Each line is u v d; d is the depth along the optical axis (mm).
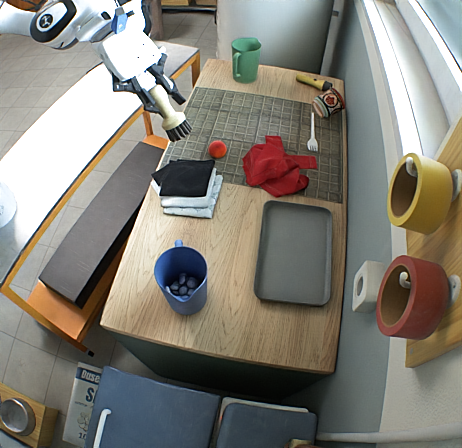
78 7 549
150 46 640
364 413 544
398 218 408
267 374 964
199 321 878
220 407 845
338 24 1765
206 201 1034
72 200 2135
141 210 1047
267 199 1076
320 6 1313
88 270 1544
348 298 873
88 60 3018
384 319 393
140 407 736
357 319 755
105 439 684
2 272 898
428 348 366
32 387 1509
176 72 1406
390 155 717
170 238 1000
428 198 364
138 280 931
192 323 875
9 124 2554
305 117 1277
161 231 1011
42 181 1076
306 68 1608
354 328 760
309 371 838
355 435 501
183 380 1538
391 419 430
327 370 813
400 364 468
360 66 1112
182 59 1439
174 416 729
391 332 359
